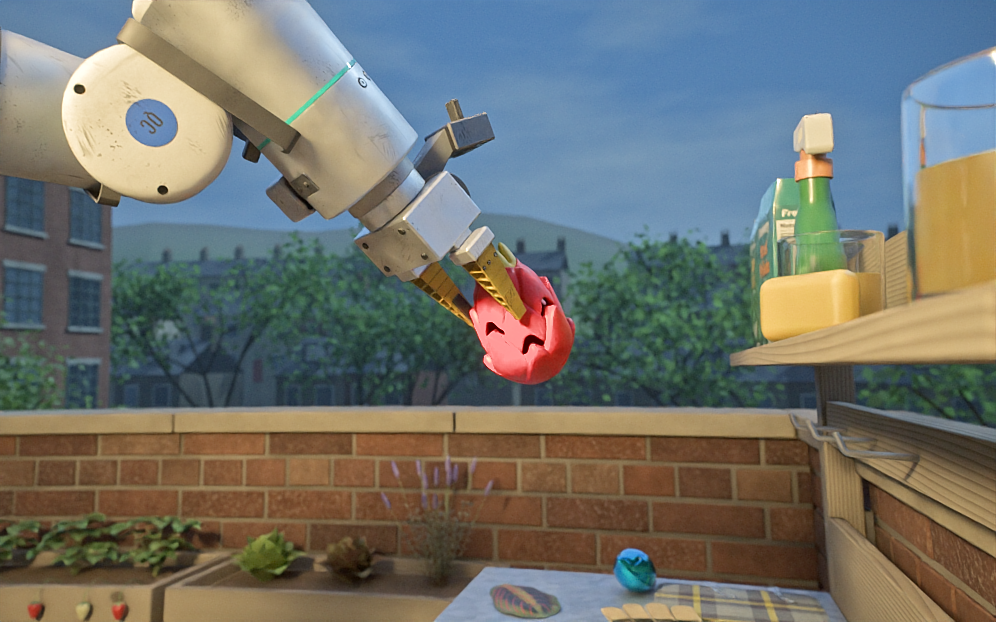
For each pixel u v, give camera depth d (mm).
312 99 565
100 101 526
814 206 802
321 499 2007
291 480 2030
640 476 1818
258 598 1679
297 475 2027
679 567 1786
